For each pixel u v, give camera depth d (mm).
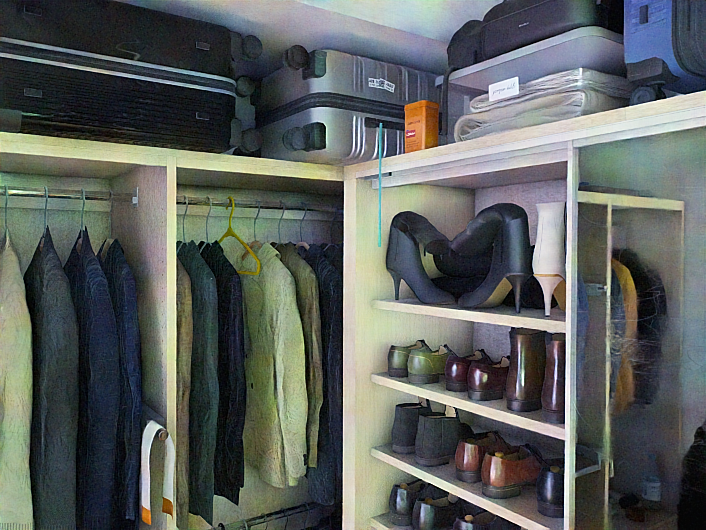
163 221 1443
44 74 1202
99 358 1359
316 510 2350
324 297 1776
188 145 1391
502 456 1365
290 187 2091
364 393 1682
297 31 1583
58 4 1212
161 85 1332
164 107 1336
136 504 1419
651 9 1004
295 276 1790
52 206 1788
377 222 1699
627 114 1000
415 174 1531
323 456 1761
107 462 1370
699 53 956
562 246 1237
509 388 1305
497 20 1263
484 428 1885
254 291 1767
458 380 1476
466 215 1899
